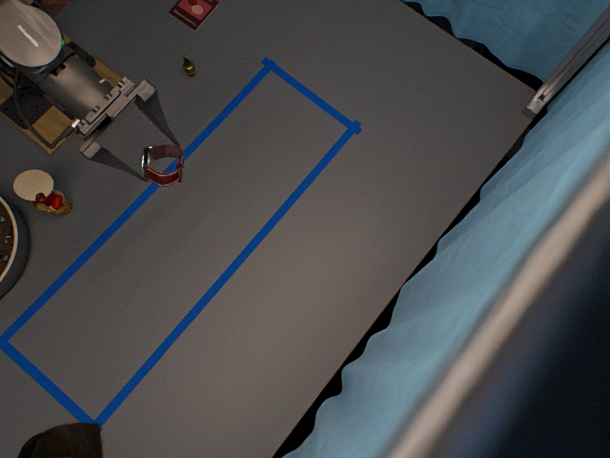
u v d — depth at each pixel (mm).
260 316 978
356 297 986
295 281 994
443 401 65
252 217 1027
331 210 1030
